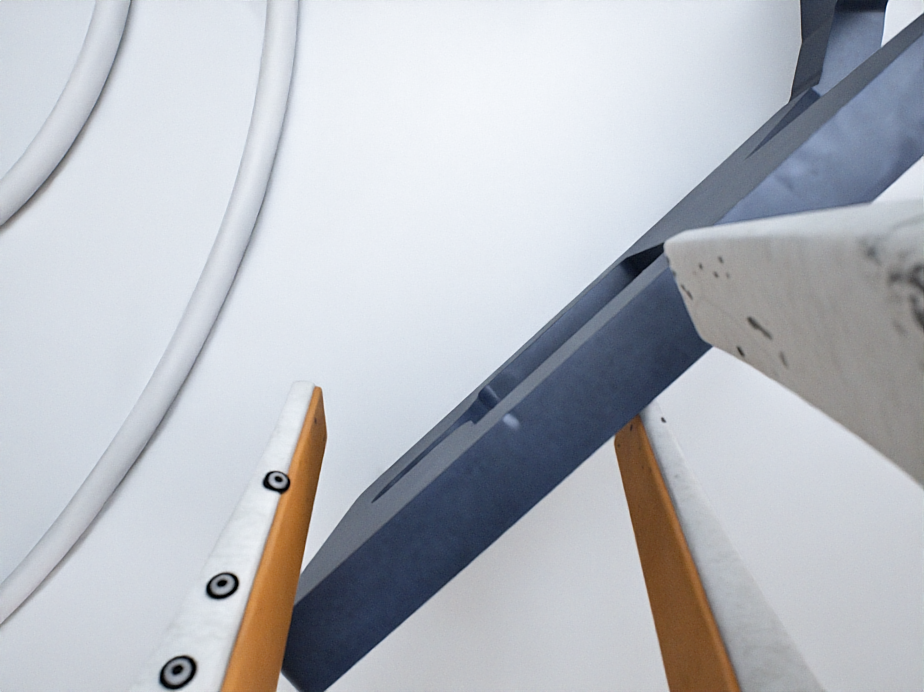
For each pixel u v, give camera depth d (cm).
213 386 17.7
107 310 17.8
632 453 10.3
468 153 17.1
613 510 17.3
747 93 16.6
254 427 17.7
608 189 16.9
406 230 17.2
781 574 17.1
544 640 17.5
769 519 17.1
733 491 17.1
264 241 17.5
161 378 17.0
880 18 14.8
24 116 17.7
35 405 18.0
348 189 17.3
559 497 17.3
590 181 16.9
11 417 18.0
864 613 17.0
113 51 17.0
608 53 16.8
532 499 9.1
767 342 5.9
